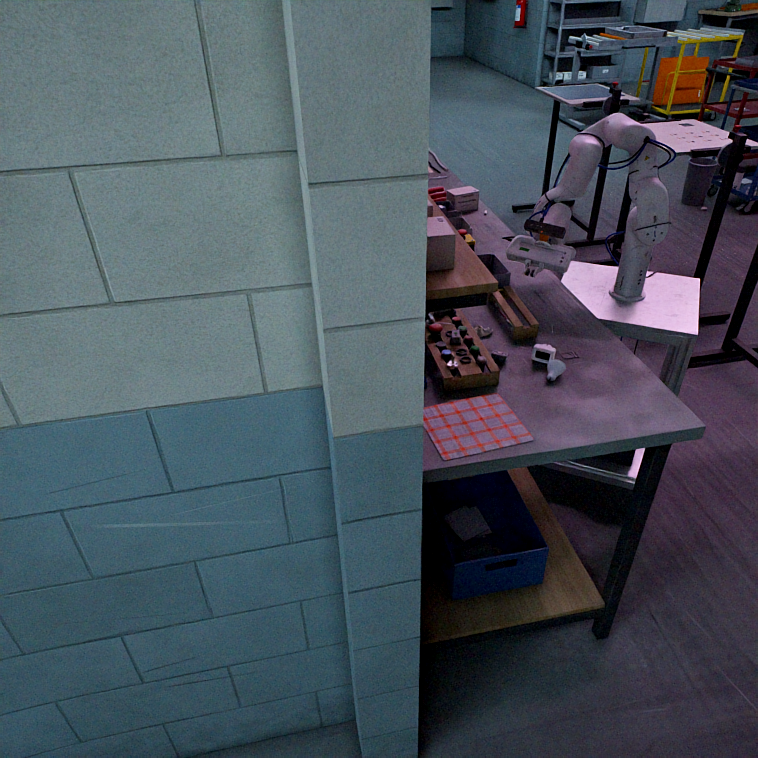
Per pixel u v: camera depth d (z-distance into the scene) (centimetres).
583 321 186.1
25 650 133.0
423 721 179.0
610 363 167.3
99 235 86.8
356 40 66.3
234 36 76.6
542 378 162.2
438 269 119.8
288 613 144.7
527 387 159.0
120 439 107.0
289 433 114.0
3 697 140.3
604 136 194.3
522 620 184.9
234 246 91.6
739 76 529.9
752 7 874.4
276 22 76.6
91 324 94.0
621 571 178.7
